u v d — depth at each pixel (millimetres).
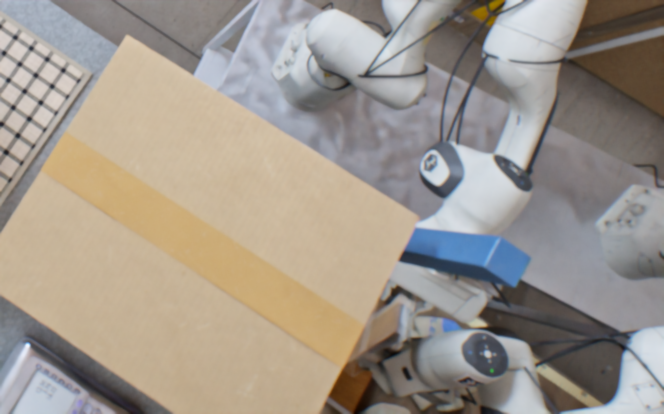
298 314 711
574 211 1681
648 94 2497
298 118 1722
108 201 732
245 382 698
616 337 1781
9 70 959
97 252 723
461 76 2608
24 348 846
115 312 711
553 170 1700
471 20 2528
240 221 729
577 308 1636
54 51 964
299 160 743
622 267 1626
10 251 722
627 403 1087
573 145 1713
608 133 2568
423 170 1223
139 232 726
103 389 871
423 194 1687
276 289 715
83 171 738
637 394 1083
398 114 1726
